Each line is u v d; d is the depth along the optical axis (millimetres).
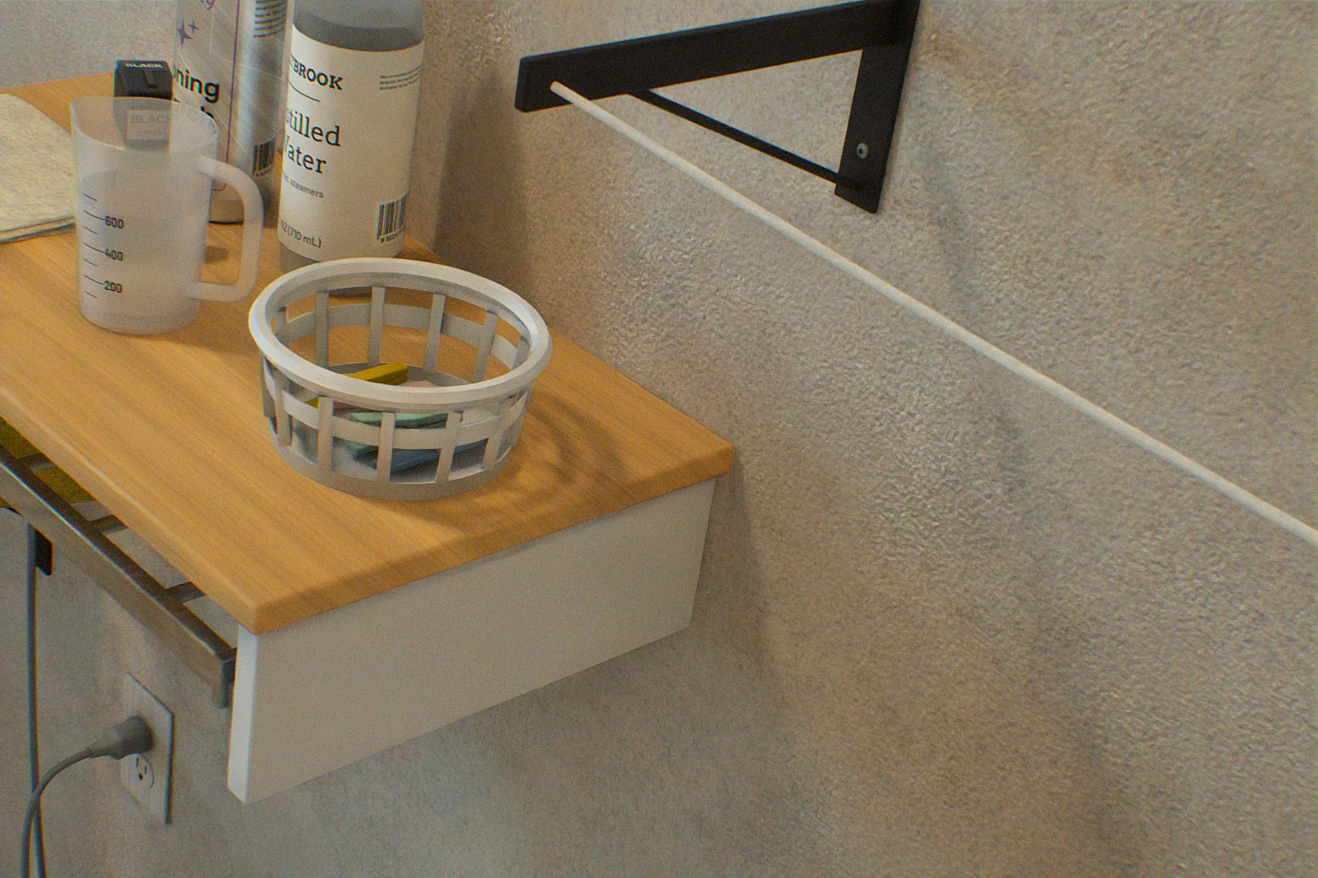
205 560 1130
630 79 1036
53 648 2012
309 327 1278
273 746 1168
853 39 1133
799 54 1109
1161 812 1148
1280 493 1054
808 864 1351
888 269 1197
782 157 1138
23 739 2100
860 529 1256
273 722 1160
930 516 1216
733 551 1336
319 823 1750
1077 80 1083
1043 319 1130
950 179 1153
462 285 1288
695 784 1411
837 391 1244
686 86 1275
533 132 1379
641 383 1360
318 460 1223
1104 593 1142
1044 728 1192
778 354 1271
